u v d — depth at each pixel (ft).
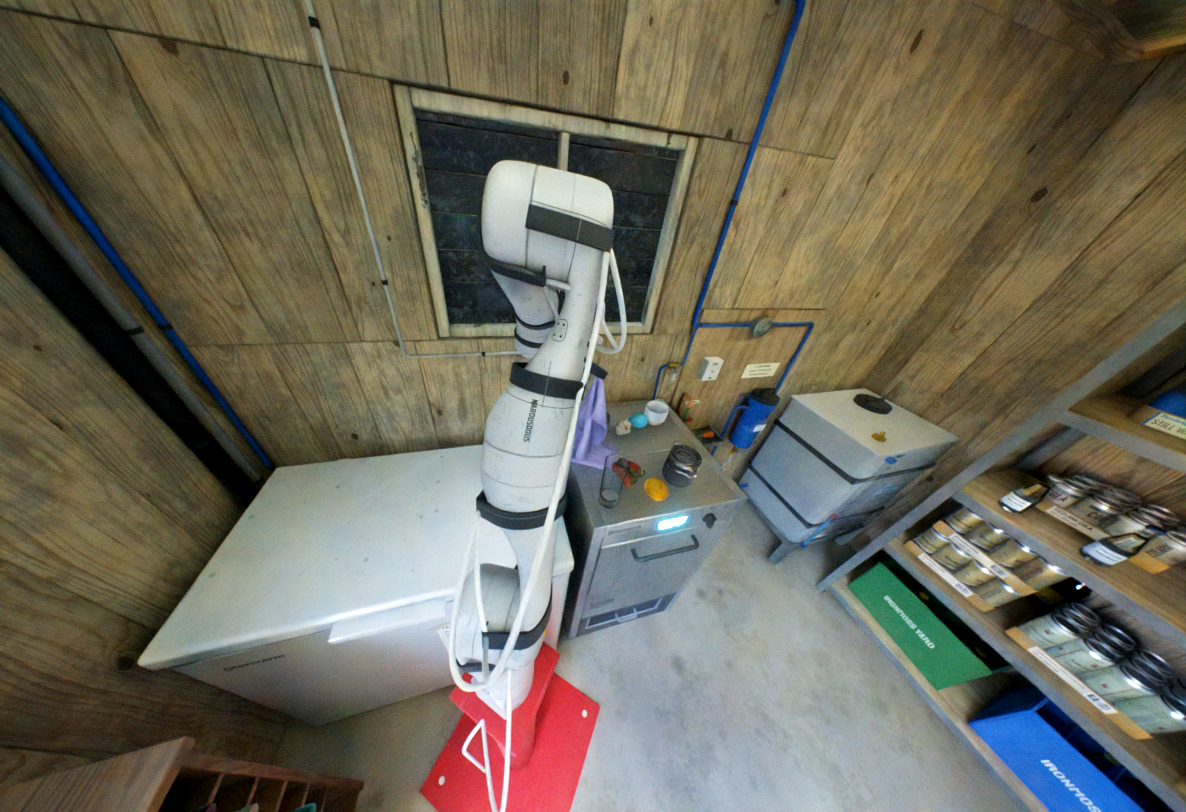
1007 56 2.942
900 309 4.737
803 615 4.932
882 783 3.512
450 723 3.609
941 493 3.710
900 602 4.334
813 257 3.742
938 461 4.752
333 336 2.869
